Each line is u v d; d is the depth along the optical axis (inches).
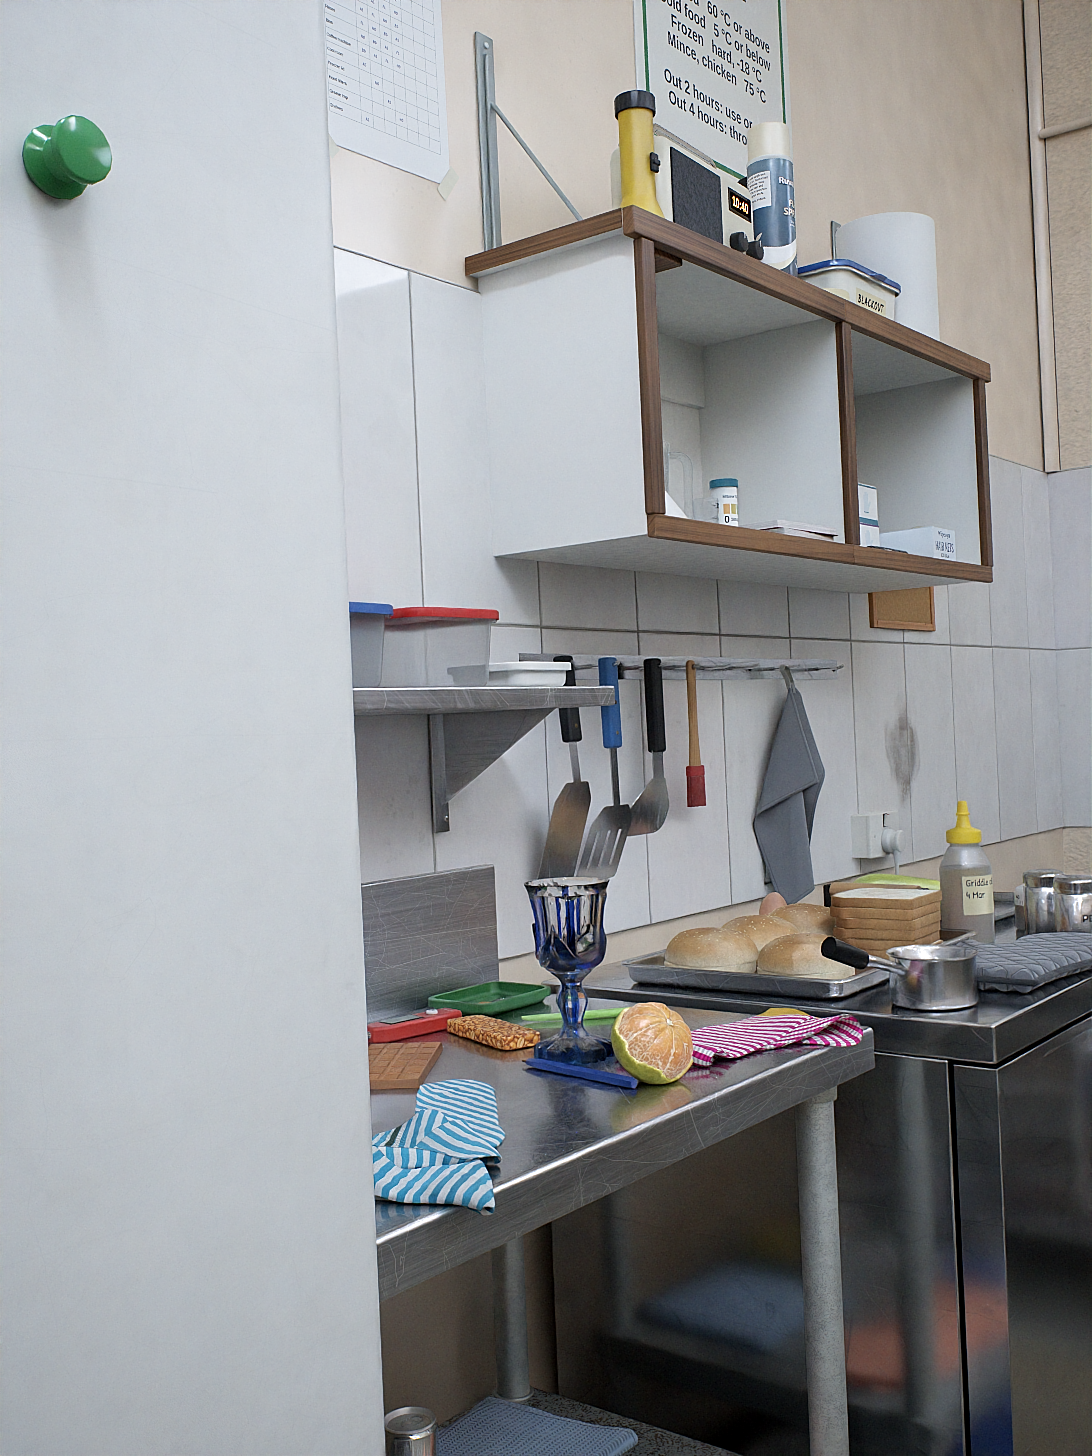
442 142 68.43
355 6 64.22
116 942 18.64
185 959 19.47
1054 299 130.83
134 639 19.03
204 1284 19.51
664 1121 44.75
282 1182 20.64
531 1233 70.55
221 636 20.16
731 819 86.10
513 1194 39.00
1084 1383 61.79
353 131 63.82
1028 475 127.34
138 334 19.27
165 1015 19.19
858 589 97.25
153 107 19.60
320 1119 21.25
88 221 18.73
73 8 18.67
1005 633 121.65
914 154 111.38
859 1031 53.88
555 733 73.13
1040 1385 57.83
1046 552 130.18
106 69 19.03
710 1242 63.84
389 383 64.69
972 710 115.45
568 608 74.39
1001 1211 55.61
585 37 77.94
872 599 101.39
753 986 63.76
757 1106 49.11
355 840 22.07
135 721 19.00
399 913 63.05
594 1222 67.87
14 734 17.62
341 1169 21.54
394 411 64.87
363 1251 21.82
